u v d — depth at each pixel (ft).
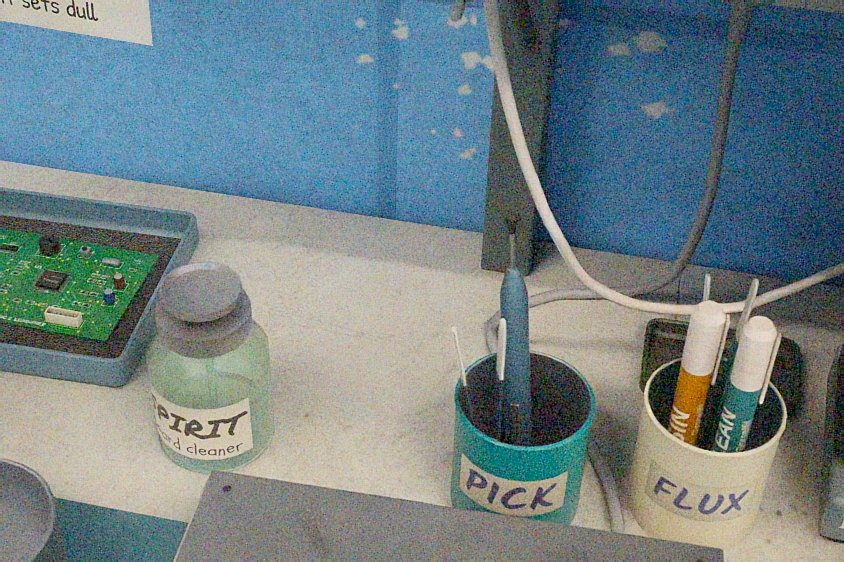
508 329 1.939
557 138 2.511
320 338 2.384
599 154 2.514
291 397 2.265
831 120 2.360
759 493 1.982
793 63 2.305
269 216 2.664
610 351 2.376
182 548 1.725
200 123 2.674
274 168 2.710
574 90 2.435
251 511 1.776
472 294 2.490
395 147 2.612
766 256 2.583
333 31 2.466
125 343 2.340
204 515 1.768
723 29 2.295
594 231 2.634
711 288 2.522
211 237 2.606
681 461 1.906
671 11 2.288
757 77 2.337
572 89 2.435
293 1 2.442
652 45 2.332
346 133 2.613
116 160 2.787
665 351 2.359
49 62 2.656
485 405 2.084
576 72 2.410
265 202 2.701
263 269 2.533
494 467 1.912
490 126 2.526
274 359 2.338
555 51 2.282
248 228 2.632
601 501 2.101
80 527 2.026
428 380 2.306
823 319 2.459
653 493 1.986
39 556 1.798
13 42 2.642
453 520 1.772
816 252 2.551
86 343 2.338
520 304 1.911
